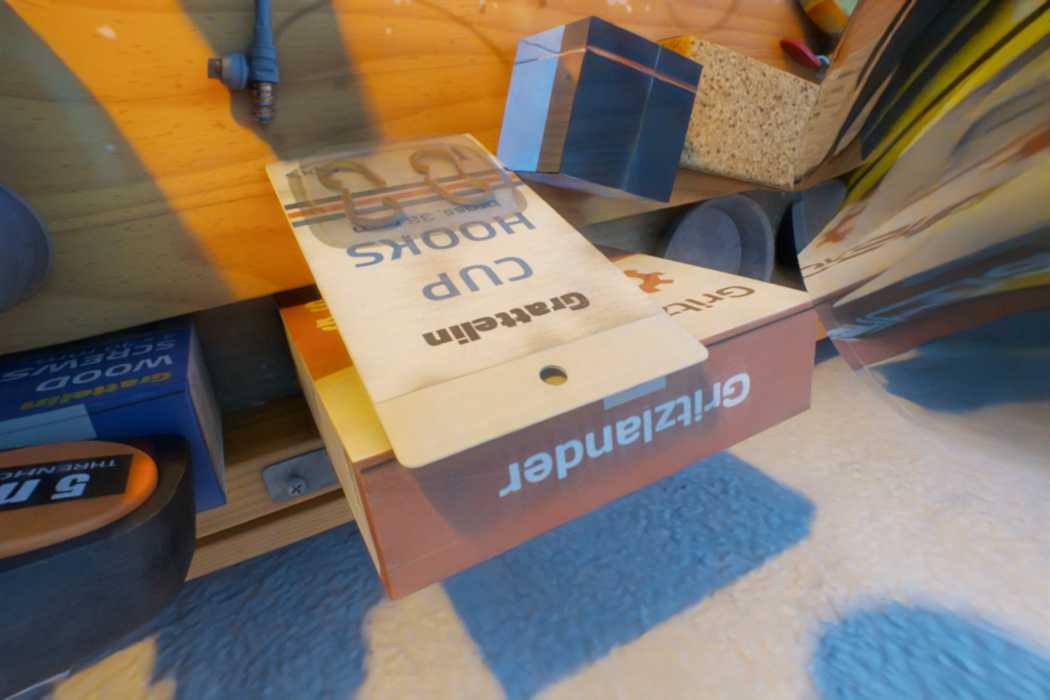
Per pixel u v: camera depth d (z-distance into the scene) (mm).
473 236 197
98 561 130
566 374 152
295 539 286
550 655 244
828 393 424
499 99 265
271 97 213
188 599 295
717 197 375
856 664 223
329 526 293
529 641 252
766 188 344
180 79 206
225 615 282
